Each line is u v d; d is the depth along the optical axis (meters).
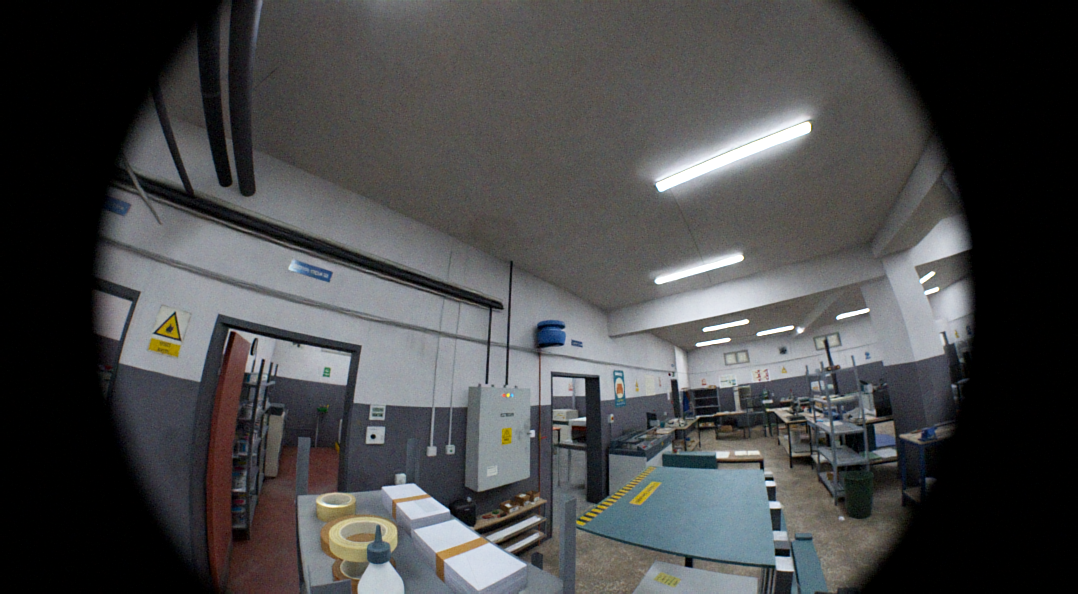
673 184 1.697
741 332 6.792
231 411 1.291
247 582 0.814
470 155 1.564
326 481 3.117
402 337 1.882
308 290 1.433
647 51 0.905
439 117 1.280
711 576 0.975
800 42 0.643
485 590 0.270
